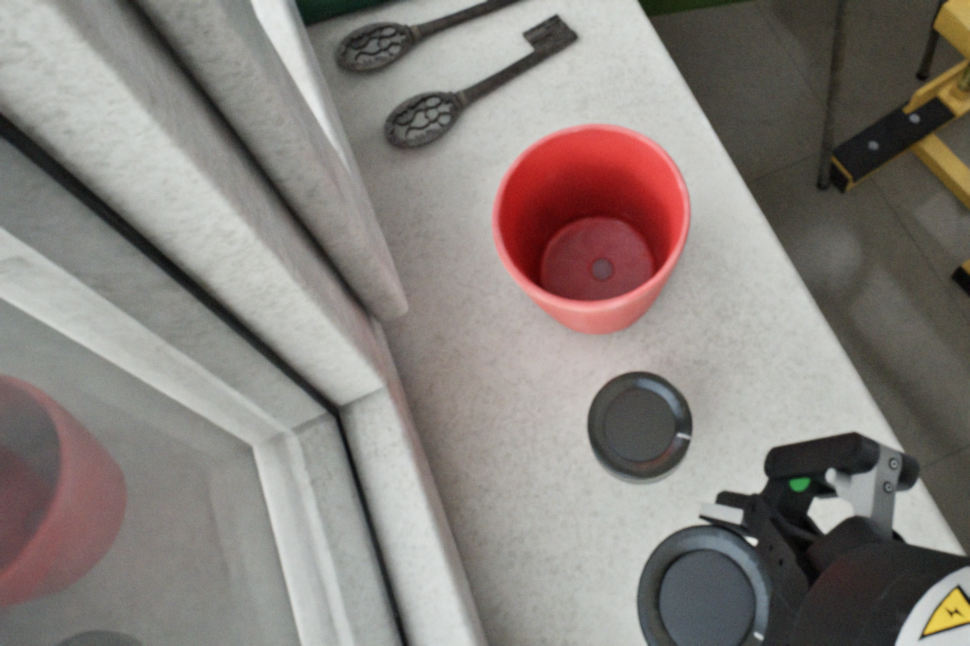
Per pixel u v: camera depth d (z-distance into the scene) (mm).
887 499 331
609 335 584
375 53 680
